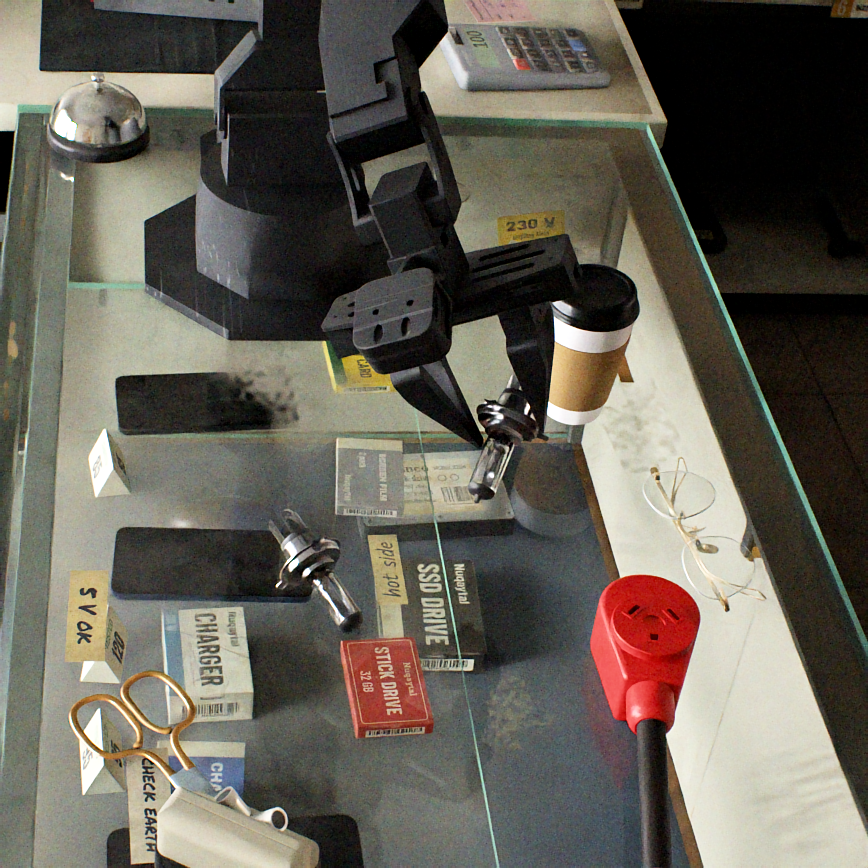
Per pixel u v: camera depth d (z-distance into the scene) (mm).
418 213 975
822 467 2778
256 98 1291
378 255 1385
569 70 1648
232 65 1260
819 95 2936
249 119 1273
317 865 785
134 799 967
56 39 1613
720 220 3145
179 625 1524
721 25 2822
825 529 2664
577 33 1714
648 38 2816
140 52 1612
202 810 770
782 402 2899
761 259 3060
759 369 2963
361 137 976
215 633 1521
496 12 1758
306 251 1301
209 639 1515
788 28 2845
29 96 1539
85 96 1454
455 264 1011
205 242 1321
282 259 1302
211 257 1325
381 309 945
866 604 2545
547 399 1069
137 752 987
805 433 2841
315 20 1253
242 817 769
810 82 2917
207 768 1407
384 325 937
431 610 1584
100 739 1186
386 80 974
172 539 1371
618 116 1620
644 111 1633
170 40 1636
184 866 778
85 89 1459
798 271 3042
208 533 1380
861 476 2774
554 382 1234
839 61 2900
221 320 1298
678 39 2826
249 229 1289
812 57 2887
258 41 1251
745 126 2952
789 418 2867
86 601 1079
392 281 953
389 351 935
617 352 1214
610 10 1789
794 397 2913
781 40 2857
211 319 1298
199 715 1483
